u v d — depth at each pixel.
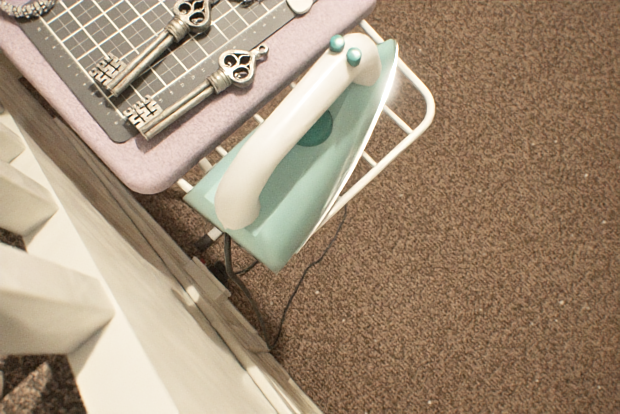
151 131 0.541
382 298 1.376
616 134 1.478
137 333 0.304
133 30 0.582
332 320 1.363
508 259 1.401
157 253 0.826
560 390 1.330
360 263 1.396
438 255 1.402
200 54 0.577
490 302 1.376
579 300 1.379
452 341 1.354
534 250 1.406
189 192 0.507
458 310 1.371
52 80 0.572
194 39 0.581
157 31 0.582
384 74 0.550
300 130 0.441
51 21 0.584
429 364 1.341
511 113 1.490
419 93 1.502
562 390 1.330
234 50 0.566
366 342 1.352
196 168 1.451
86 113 0.564
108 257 0.424
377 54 0.486
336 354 1.345
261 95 0.573
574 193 1.441
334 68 0.448
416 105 1.495
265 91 0.574
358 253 1.402
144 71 0.572
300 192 0.491
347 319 1.364
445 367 1.340
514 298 1.379
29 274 0.232
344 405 1.319
